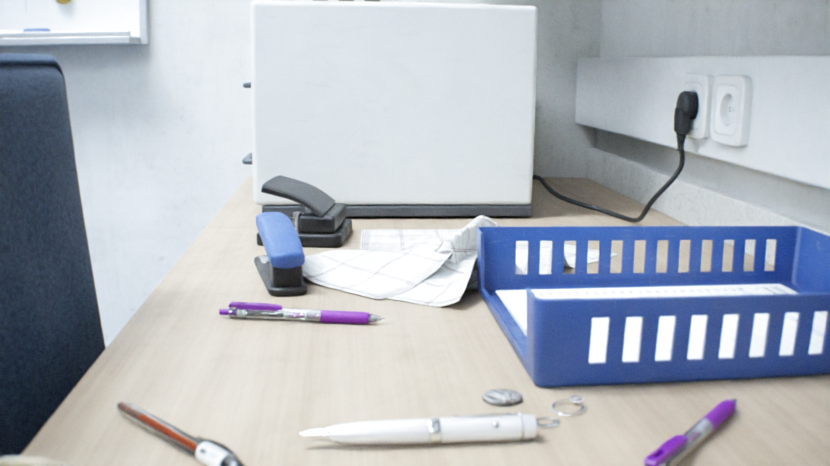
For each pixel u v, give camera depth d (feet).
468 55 3.750
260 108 3.701
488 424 1.560
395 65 3.725
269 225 2.722
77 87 5.071
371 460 1.493
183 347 2.069
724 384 1.872
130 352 2.020
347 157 3.786
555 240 2.627
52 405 2.043
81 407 1.679
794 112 2.722
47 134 2.154
